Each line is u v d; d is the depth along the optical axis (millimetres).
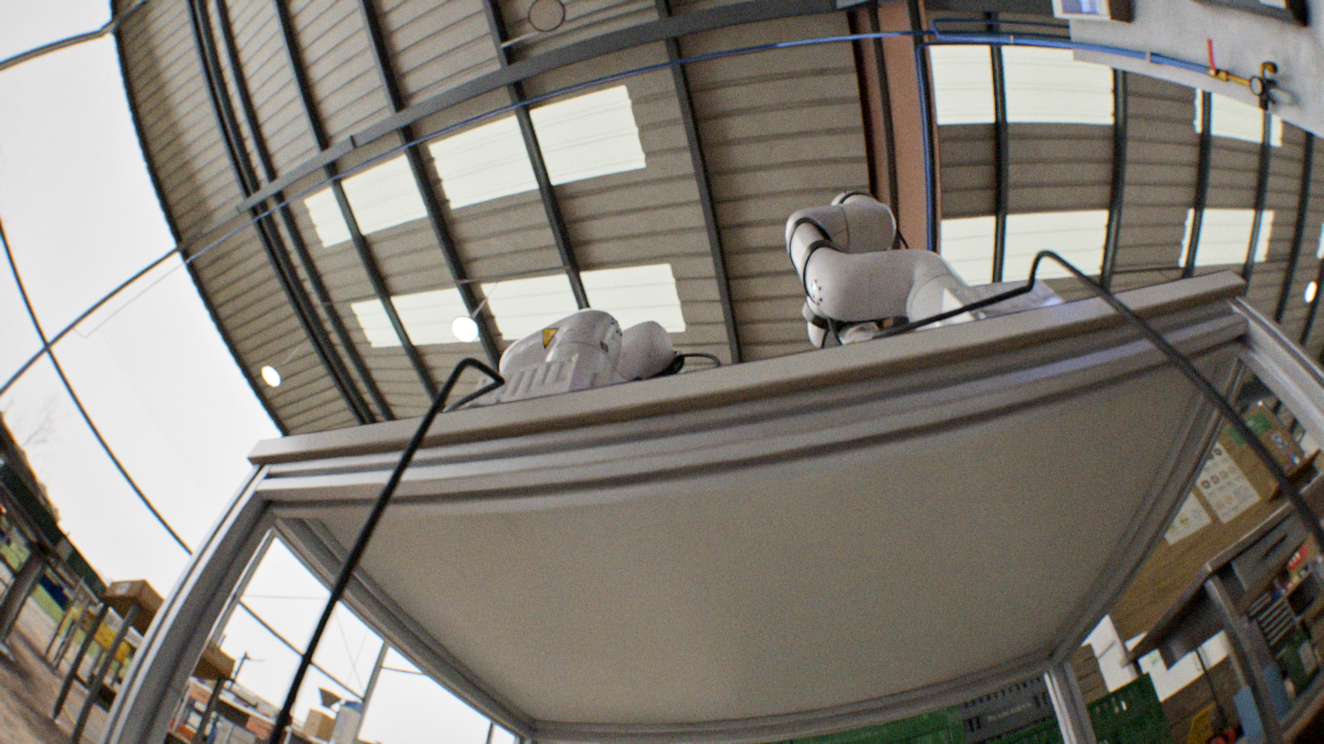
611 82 5273
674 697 639
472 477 330
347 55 5820
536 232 6752
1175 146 4261
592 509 400
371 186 7114
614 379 812
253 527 364
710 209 5647
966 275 6172
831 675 590
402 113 5494
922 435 294
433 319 8387
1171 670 3094
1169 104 3975
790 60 4591
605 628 516
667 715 692
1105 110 4413
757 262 6066
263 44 5984
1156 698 656
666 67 5045
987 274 6099
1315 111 273
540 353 610
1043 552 437
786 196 5501
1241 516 1216
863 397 309
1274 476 91
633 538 418
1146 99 4092
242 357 9555
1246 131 3553
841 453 303
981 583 464
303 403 10526
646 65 5052
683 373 358
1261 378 210
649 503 392
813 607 479
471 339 5839
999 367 292
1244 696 497
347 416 10989
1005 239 5585
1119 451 353
